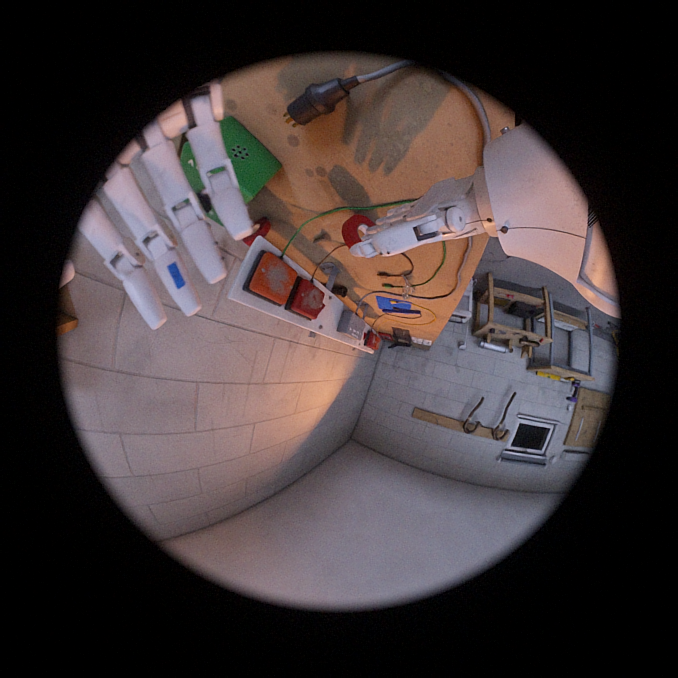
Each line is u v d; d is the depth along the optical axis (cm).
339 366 104.2
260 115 5.9
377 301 68.2
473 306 142.2
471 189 5.3
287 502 62.5
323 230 31.8
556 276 46.1
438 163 9.6
